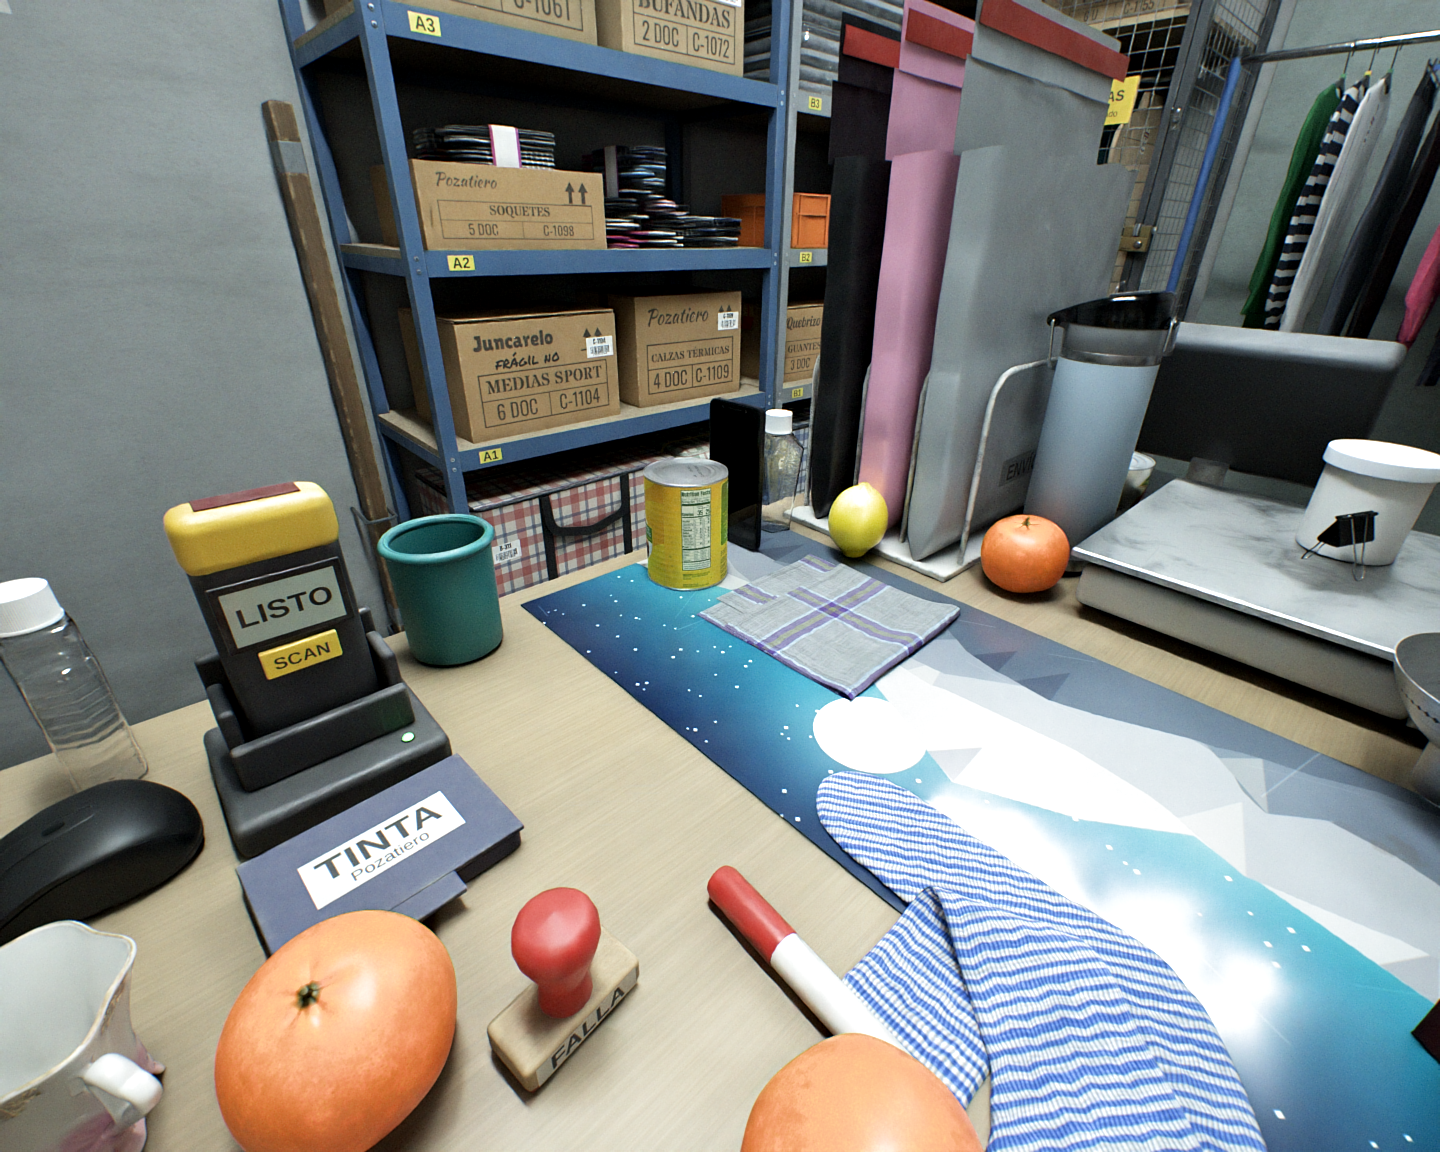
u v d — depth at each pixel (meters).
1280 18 2.228
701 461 0.614
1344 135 1.843
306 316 1.530
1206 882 0.338
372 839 0.334
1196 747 0.427
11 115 1.145
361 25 1.072
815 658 0.502
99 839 0.307
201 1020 0.272
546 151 1.395
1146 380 0.557
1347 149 1.732
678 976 0.292
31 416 1.284
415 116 1.542
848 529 0.631
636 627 0.543
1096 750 0.423
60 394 1.301
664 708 0.452
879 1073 0.198
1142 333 0.537
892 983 0.288
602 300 1.764
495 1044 0.253
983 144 0.537
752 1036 0.271
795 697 0.465
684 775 0.399
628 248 1.611
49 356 1.273
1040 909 0.319
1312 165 1.924
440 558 0.446
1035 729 0.440
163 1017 0.273
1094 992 0.273
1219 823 0.372
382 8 1.074
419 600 0.460
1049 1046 0.262
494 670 0.490
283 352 1.524
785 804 0.378
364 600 1.843
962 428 0.584
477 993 0.284
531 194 1.363
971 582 0.627
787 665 0.498
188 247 1.354
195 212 1.344
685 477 0.572
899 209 0.560
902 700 0.465
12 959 0.230
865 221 0.603
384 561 1.727
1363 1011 0.282
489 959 0.297
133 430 1.392
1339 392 0.664
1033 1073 0.256
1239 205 2.400
